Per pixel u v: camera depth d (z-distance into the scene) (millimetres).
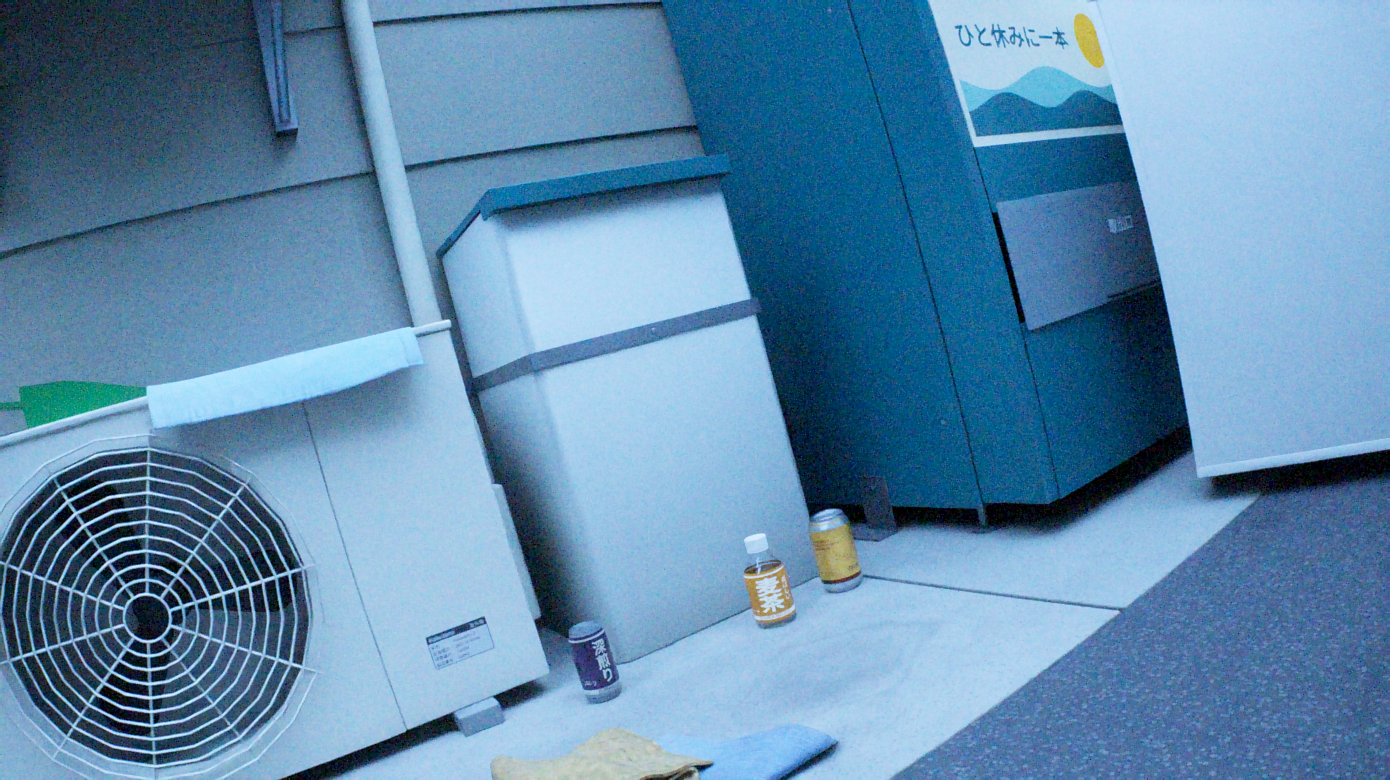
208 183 1292
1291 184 1018
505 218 1177
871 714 851
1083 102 1338
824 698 923
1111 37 1159
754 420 1352
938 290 1282
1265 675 659
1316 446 1025
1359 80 936
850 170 1376
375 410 1077
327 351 1042
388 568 1067
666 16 1709
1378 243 948
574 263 1223
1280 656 679
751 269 1696
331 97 1408
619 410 1239
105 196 1204
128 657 1005
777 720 900
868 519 1574
